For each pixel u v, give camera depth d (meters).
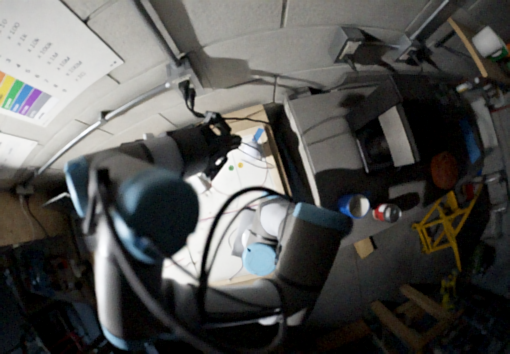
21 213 0.361
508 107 0.649
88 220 0.090
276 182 0.654
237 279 0.641
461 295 1.466
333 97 0.644
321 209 0.212
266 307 0.143
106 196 0.084
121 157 0.125
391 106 0.379
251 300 0.178
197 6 0.210
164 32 0.241
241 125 0.680
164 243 0.102
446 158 0.544
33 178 0.376
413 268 1.498
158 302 0.061
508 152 0.823
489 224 1.112
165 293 0.129
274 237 0.438
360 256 1.491
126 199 0.085
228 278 0.641
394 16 0.267
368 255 1.508
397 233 1.515
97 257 0.094
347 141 0.638
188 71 0.338
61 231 0.625
